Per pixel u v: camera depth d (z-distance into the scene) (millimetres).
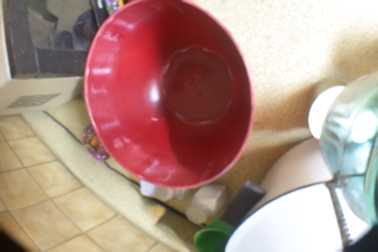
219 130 414
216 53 454
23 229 252
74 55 426
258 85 419
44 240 253
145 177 335
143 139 420
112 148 374
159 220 412
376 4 335
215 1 476
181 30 454
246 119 334
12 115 600
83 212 379
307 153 286
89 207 402
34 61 344
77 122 619
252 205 243
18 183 365
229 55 428
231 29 455
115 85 449
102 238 324
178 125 462
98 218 379
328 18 376
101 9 560
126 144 396
